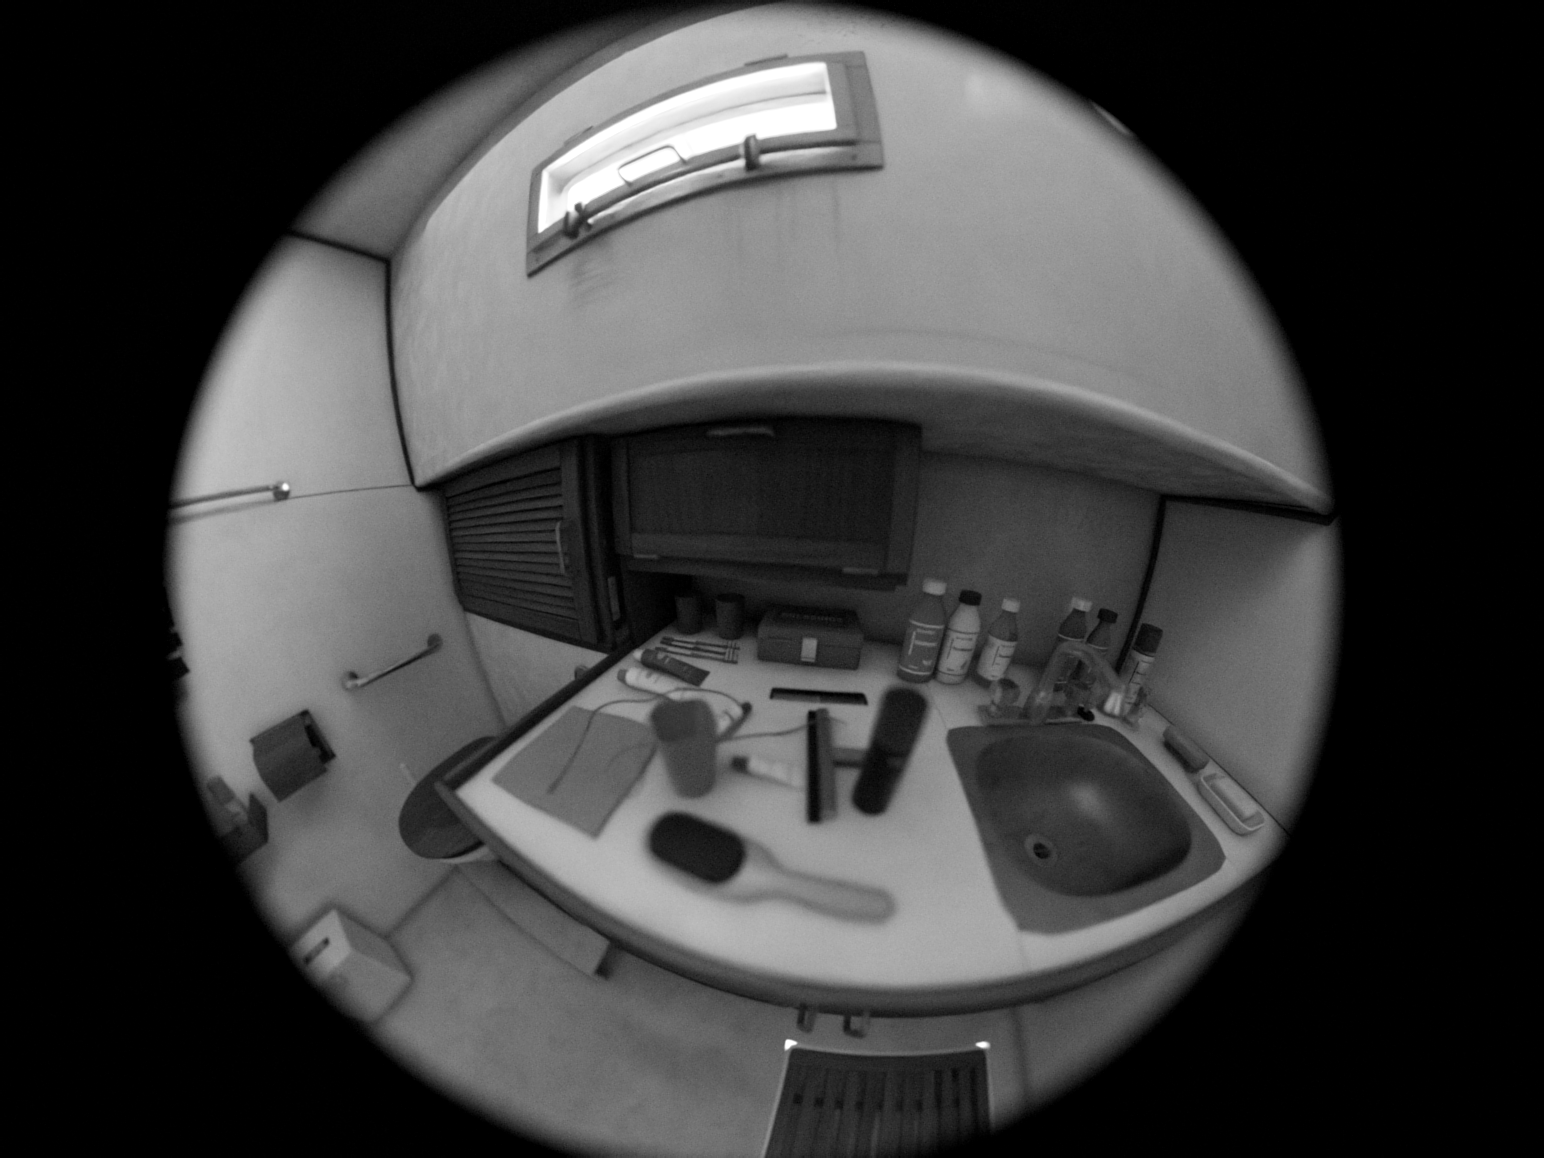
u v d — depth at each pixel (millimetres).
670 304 229
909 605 593
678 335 246
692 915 152
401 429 414
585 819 219
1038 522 427
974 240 120
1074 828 222
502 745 278
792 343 230
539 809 218
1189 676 196
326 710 268
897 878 174
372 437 346
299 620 225
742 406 341
